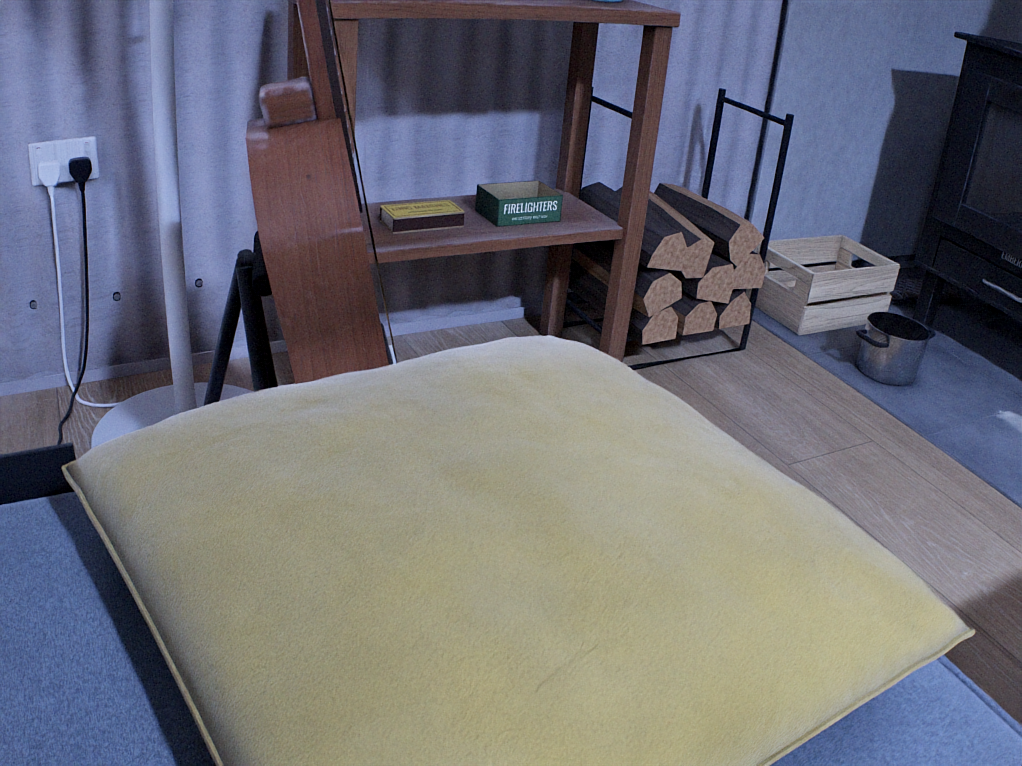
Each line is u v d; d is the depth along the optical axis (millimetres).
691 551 468
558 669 389
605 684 391
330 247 852
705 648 418
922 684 555
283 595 427
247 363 1726
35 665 510
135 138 1459
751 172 2090
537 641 398
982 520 1458
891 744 509
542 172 1857
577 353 658
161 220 1289
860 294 2061
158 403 1521
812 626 451
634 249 1608
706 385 1797
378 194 1708
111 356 1626
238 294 995
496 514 467
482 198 1572
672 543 470
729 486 521
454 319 1919
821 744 510
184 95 1469
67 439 1454
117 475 535
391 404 562
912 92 2159
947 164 1924
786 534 494
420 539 442
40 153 1374
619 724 381
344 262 862
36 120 1360
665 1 1770
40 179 1381
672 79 1886
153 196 1531
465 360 628
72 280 1534
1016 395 1871
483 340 1886
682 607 433
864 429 1697
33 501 656
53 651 521
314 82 875
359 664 388
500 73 1697
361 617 408
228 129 1533
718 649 420
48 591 566
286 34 1491
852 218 2277
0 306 1485
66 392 1581
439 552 436
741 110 2002
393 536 444
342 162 862
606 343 1704
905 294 2264
